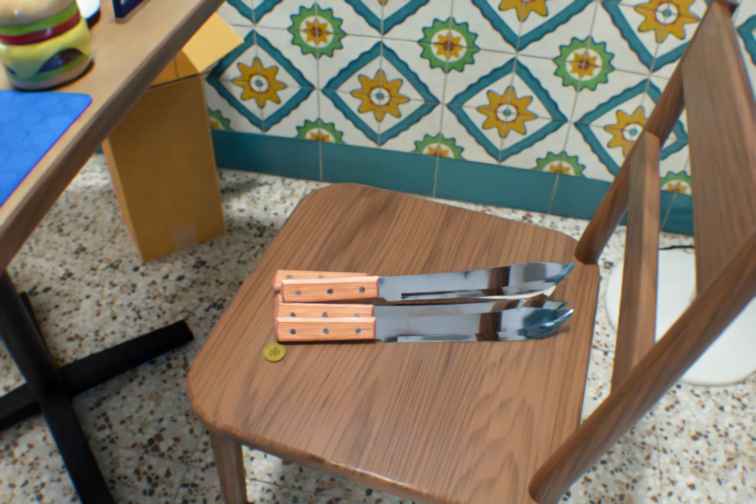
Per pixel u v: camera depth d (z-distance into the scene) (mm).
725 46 486
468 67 1349
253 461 1077
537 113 1391
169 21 602
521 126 1421
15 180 413
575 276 778
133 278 1376
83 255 1422
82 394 1155
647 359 417
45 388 1075
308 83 1447
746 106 411
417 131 1481
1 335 972
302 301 707
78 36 499
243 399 640
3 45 477
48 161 433
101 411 1132
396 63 1374
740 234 346
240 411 630
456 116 1436
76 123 469
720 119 444
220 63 1449
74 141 455
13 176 416
